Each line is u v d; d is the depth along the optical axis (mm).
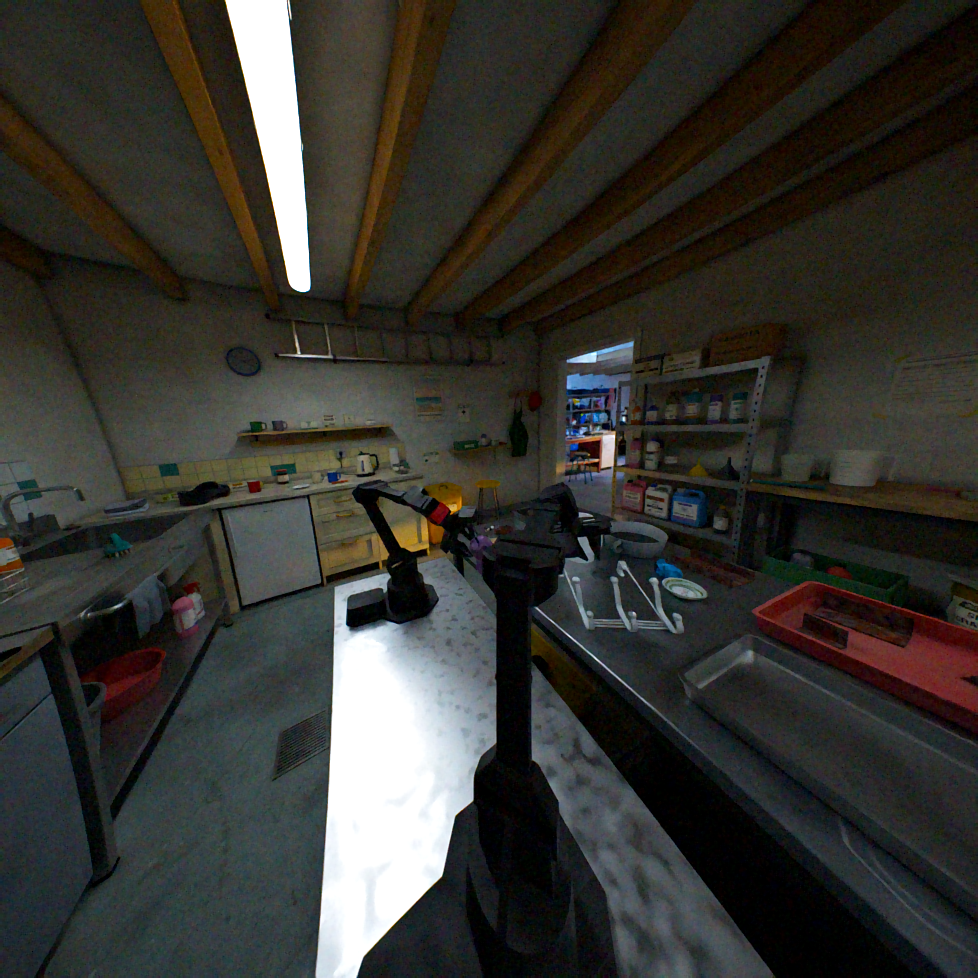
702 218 1820
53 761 954
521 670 362
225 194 1371
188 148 1364
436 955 363
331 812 514
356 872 456
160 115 1252
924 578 1790
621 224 1985
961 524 1408
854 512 1597
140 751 1263
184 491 2215
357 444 3105
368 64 1077
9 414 1750
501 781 380
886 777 486
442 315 3292
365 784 541
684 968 391
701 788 918
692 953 398
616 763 894
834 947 756
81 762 1049
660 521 2460
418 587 966
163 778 1365
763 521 2238
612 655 668
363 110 1201
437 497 3214
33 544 1624
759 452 2197
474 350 3529
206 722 1559
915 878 409
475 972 354
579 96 1125
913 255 1698
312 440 2897
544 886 370
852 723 548
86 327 2241
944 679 636
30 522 1614
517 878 382
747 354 1916
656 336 2664
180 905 1051
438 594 1044
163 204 1669
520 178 1406
